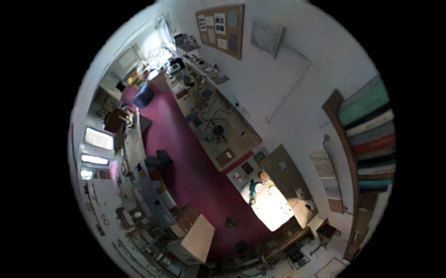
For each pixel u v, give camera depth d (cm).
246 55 45.5
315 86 26.4
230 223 179.2
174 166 204.1
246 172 123.2
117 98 240.6
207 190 195.3
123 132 141.0
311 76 24.6
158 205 106.1
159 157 175.6
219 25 29.1
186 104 135.1
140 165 117.2
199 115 131.0
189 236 100.2
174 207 167.3
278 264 84.4
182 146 212.6
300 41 14.5
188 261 63.2
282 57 29.1
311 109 37.0
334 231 30.8
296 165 81.4
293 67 29.1
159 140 215.8
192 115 126.8
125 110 142.4
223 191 195.1
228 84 98.8
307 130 48.2
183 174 201.0
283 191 78.4
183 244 77.0
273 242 145.2
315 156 43.0
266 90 58.7
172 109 232.1
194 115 126.7
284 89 44.8
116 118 117.2
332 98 15.4
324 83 21.2
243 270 80.7
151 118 229.3
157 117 229.0
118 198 138.8
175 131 219.6
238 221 181.4
